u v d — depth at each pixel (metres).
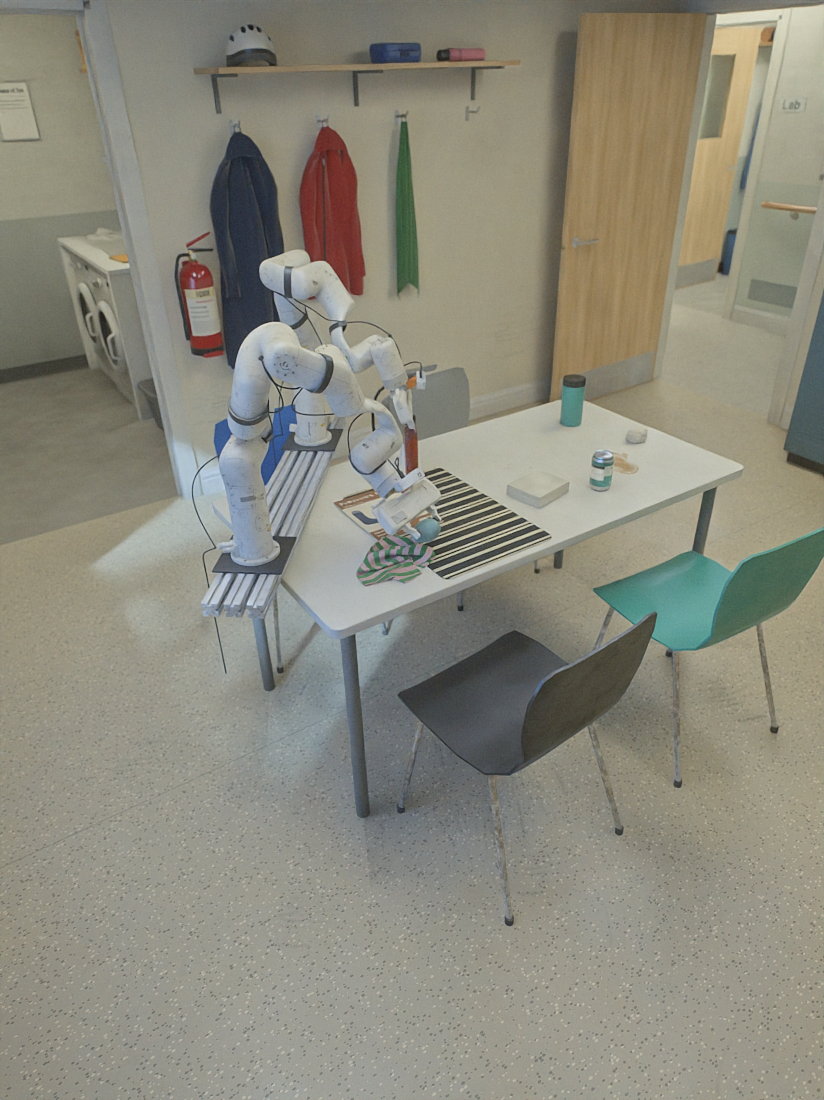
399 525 1.938
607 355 4.904
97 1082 1.685
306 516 2.245
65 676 2.824
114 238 5.287
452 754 2.453
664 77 4.218
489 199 4.209
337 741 2.514
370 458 1.902
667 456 2.555
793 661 2.794
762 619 2.199
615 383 5.063
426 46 3.663
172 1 3.041
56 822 2.271
